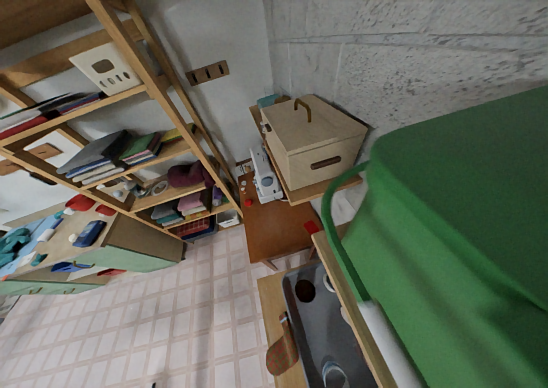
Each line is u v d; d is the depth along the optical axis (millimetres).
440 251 55
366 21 230
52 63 591
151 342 1185
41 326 1435
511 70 118
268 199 949
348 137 291
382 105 255
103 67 559
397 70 211
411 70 193
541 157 55
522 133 64
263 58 805
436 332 78
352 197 453
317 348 439
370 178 85
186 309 1303
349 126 299
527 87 114
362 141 310
